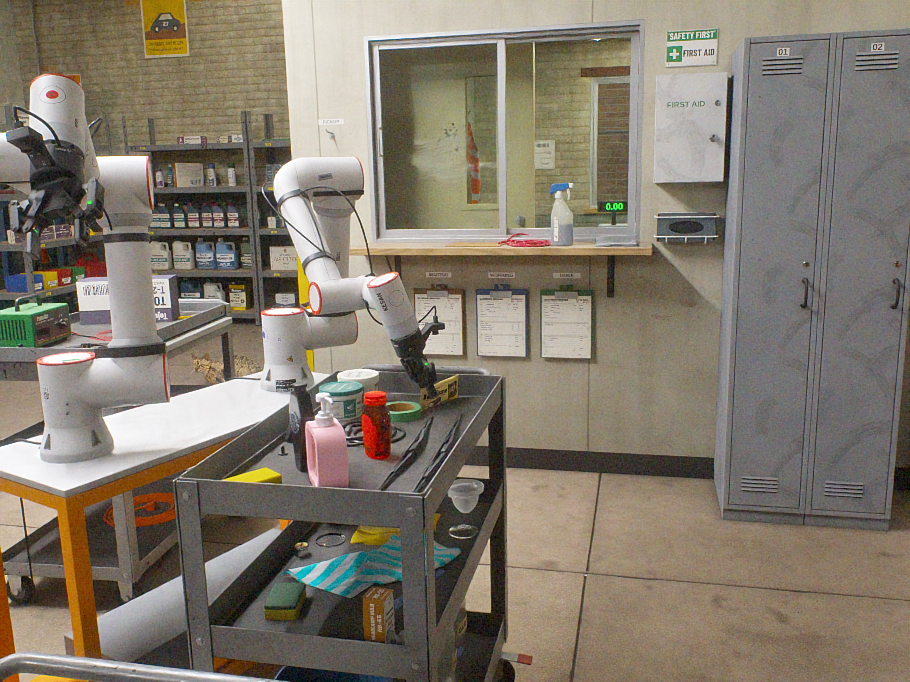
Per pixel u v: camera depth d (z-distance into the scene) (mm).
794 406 3130
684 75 3270
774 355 3109
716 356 3601
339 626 1609
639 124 3478
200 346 6812
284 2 3703
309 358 4021
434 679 1448
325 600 1708
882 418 3070
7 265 8001
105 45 7916
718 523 3257
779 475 3195
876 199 2926
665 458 3738
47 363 1743
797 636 2475
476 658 2164
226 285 8145
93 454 1786
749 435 3189
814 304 3041
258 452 1768
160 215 7778
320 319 2332
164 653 1938
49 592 2843
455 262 3772
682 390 3663
